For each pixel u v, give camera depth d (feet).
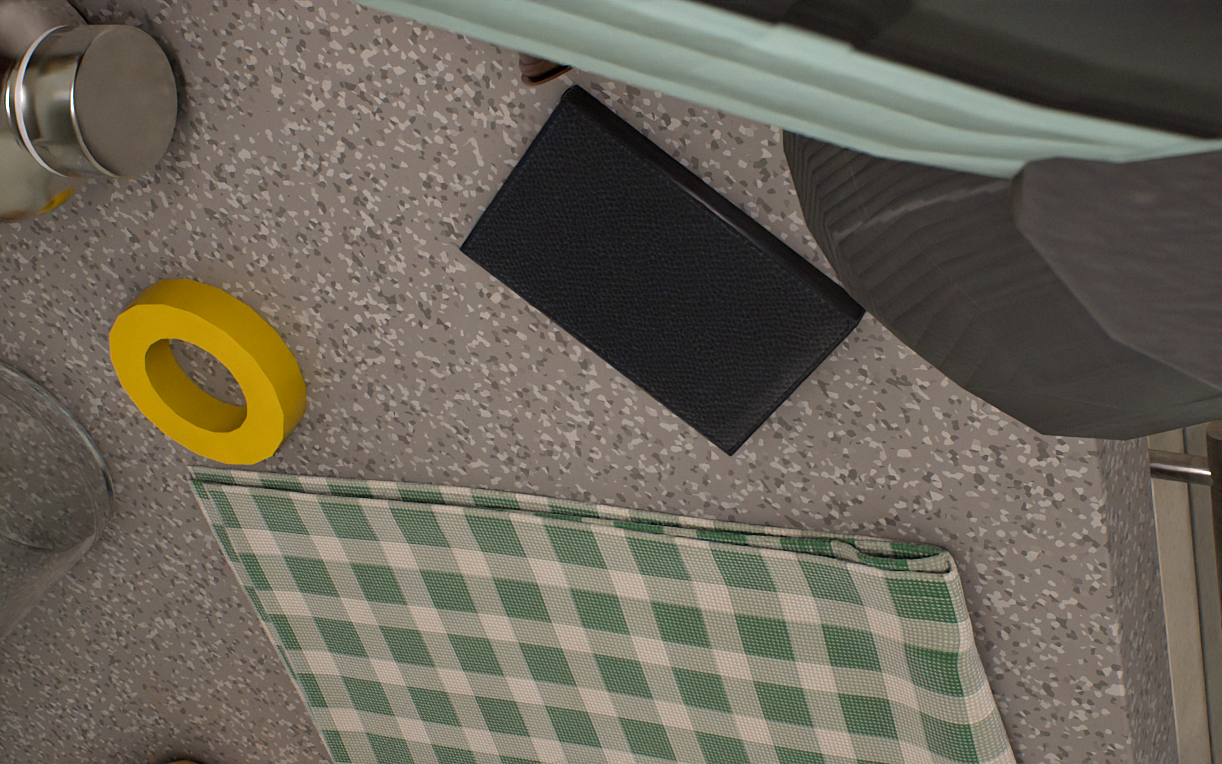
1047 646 2.296
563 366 2.354
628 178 2.116
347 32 2.193
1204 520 2.999
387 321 2.432
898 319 0.263
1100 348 0.247
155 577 2.952
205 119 2.360
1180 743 3.042
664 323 2.214
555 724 2.727
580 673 2.641
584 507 2.473
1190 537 2.949
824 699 2.474
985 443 2.160
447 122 2.209
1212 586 3.079
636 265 2.182
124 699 3.185
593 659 2.613
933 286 0.253
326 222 2.377
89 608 3.073
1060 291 0.241
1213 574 3.076
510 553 2.555
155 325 2.537
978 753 2.388
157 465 2.791
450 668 2.752
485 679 2.734
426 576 2.656
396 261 2.366
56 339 2.719
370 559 2.684
